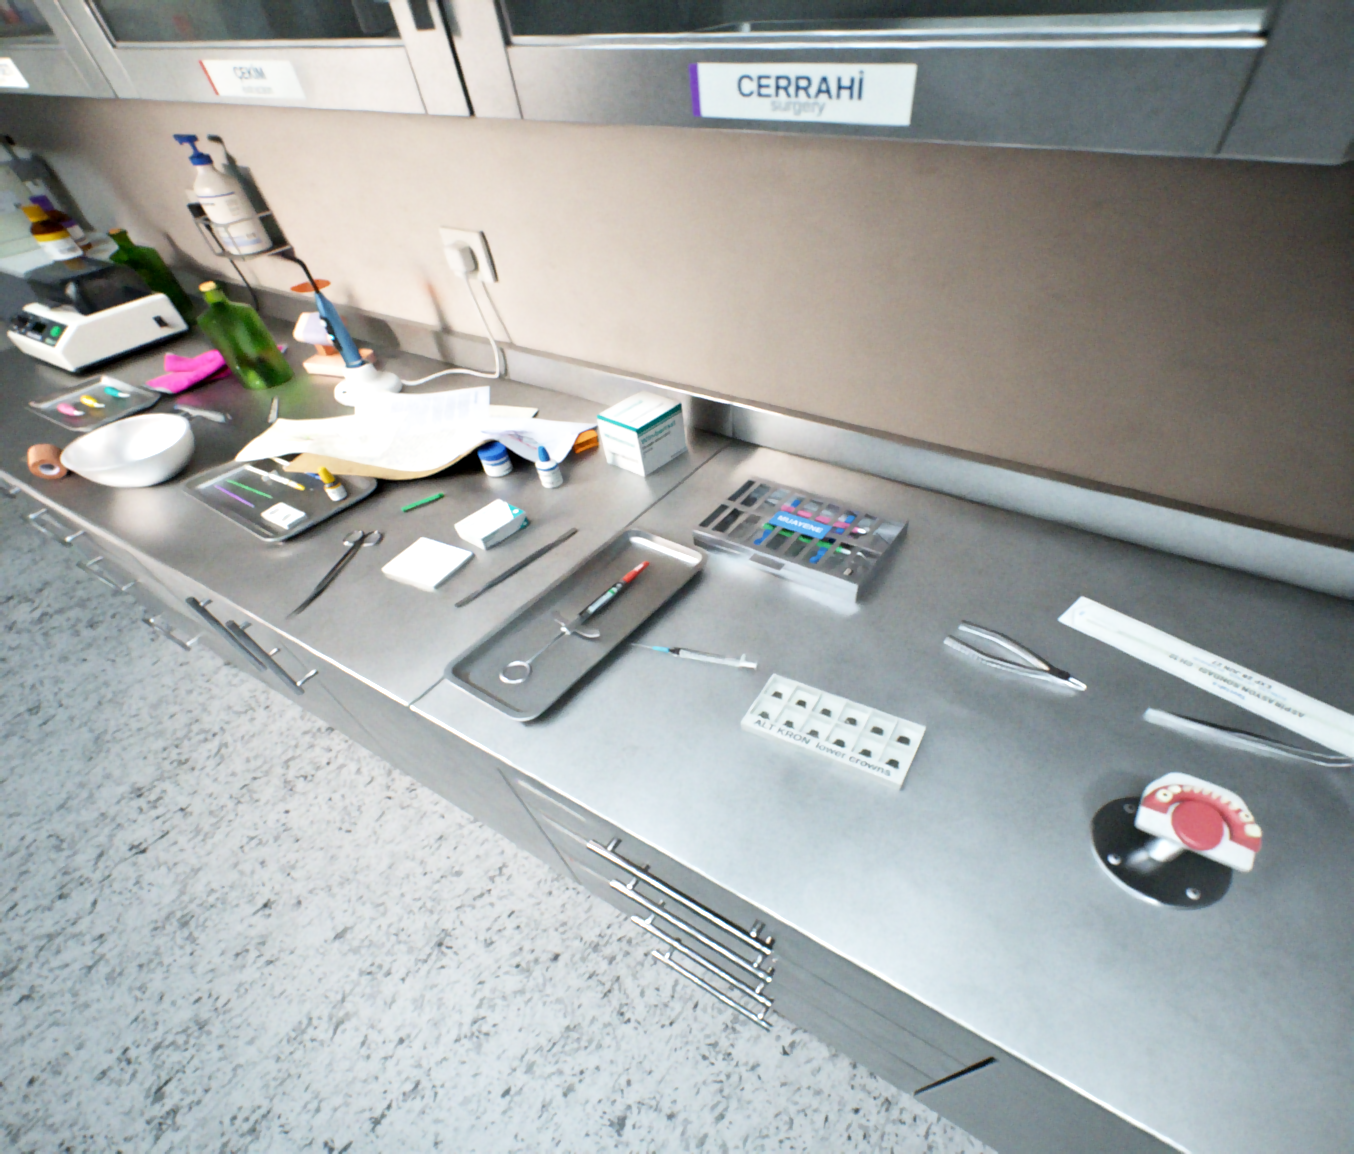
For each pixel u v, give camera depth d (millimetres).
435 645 754
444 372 1229
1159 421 715
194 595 1202
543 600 780
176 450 1004
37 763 1686
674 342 984
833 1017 888
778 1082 1130
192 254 1540
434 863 1439
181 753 1682
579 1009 1225
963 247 695
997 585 771
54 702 1827
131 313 1358
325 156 1088
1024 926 510
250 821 1536
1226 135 302
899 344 806
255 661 1093
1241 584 750
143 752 1691
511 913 1355
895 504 890
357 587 833
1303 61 275
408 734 1056
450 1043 1198
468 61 470
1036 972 487
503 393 1179
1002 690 666
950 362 789
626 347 1041
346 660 746
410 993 1260
